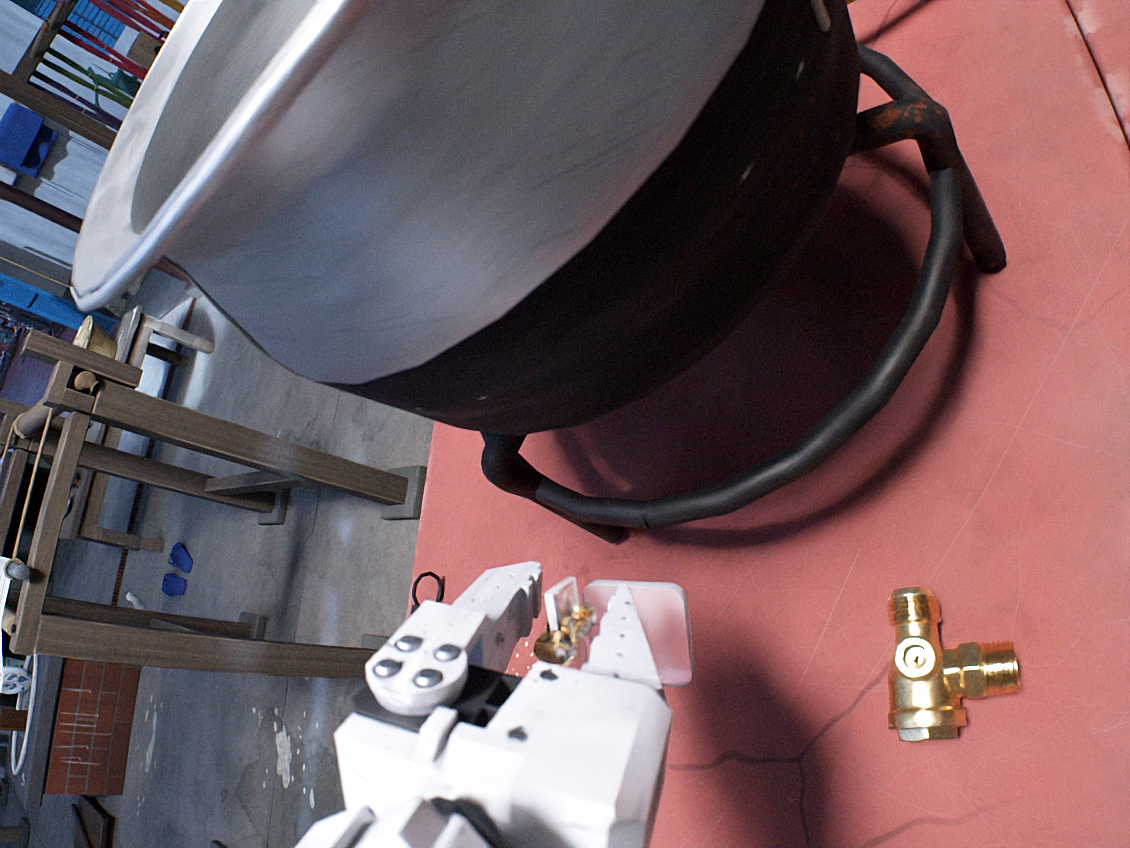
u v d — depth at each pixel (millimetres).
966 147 299
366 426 1920
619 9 109
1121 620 205
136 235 153
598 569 359
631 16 110
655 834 288
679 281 151
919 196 308
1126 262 238
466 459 457
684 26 114
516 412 188
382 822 89
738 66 122
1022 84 288
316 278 136
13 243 4414
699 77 118
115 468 1682
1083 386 237
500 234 126
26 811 3209
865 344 304
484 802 113
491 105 112
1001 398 258
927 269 211
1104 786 190
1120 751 191
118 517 3273
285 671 1300
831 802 248
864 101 345
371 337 147
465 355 152
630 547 351
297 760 1646
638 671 155
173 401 3196
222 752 1901
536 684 138
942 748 229
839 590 276
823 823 246
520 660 372
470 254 128
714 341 176
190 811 1933
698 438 346
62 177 4762
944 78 317
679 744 297
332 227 126
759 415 328
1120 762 189
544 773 113
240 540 2223
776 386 327
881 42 349
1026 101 284
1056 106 274
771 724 275
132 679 2464
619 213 128
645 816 110
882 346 298
